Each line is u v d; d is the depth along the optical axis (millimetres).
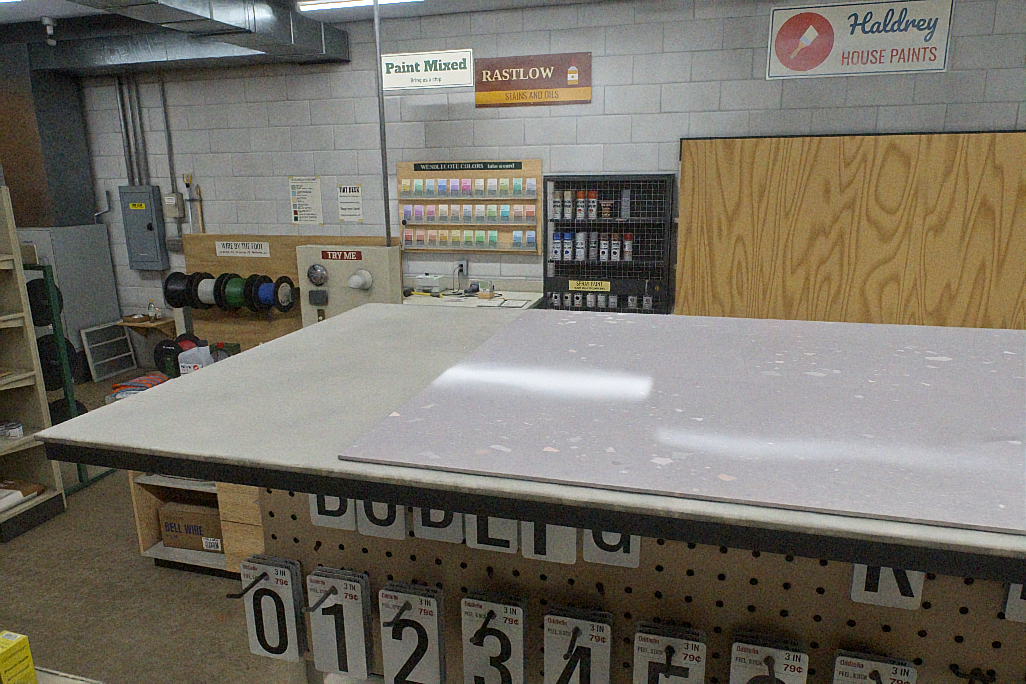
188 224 6220
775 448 406
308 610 588
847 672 524
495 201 5369
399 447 415
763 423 446
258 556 675
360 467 395
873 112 4540
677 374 556
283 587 654
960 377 538
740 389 516
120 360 6557
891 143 2492
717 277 2769
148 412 491
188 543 3234
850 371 558
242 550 3025
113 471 4360
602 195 5135
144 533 3221
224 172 5991
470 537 588
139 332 6553
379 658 689
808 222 2629
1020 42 4235
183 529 3222
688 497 351
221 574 3200
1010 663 520
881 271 2599
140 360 6744
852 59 4497
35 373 3638
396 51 5324
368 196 5672
